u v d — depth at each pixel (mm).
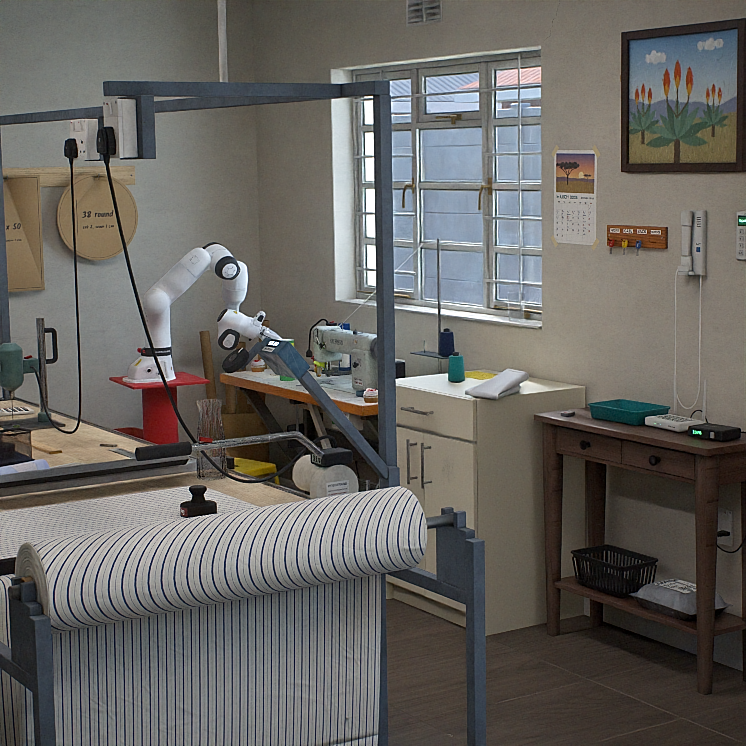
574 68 5706
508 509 5656
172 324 7623
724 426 5037
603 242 5654
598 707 4908
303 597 3244
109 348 7460
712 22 5084
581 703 4947
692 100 5206
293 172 7486
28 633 2779
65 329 7332
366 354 6383
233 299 6876
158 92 3285
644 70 5387
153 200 7504
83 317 7374
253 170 7774
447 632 5710
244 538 2971
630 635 5636
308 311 7479
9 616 2859
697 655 5011
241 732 3216
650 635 5598
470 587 3259
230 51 7641
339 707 3339
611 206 5601
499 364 6241
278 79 7531
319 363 6871
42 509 3774
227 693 3181
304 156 7387
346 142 7207
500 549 5655
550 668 5289
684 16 5216
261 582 2993
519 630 5718
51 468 3893
